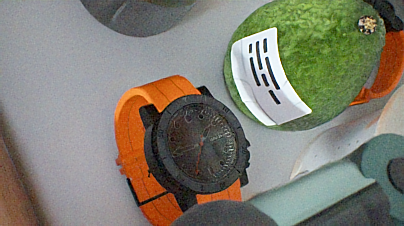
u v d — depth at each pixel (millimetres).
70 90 265
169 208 263
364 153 78
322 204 71
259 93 263
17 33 260
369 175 76
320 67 246
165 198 267
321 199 71
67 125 259
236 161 223
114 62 281
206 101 225
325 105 262
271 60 255
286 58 251
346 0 244
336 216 70
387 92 339
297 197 71
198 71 304
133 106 251
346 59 240
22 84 254
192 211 68
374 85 359
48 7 271
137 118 261
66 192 250
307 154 314
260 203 70
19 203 210
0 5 260
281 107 262
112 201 259
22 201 211
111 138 268
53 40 268
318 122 274
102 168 262
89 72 272
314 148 313
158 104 219
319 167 79
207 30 316
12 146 244
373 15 242
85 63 273
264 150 311
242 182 227
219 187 215
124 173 261
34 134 250
